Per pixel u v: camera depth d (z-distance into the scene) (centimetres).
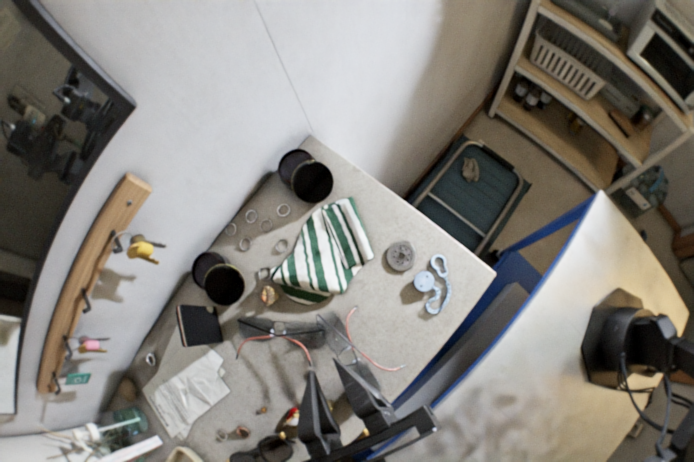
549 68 95.0
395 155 86.1
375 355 35.4
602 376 38.4
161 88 20.2
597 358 39.7
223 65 24.3
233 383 35.7
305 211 41.7
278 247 40.6
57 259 17.9
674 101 54.1
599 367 39.0
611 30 60.5
